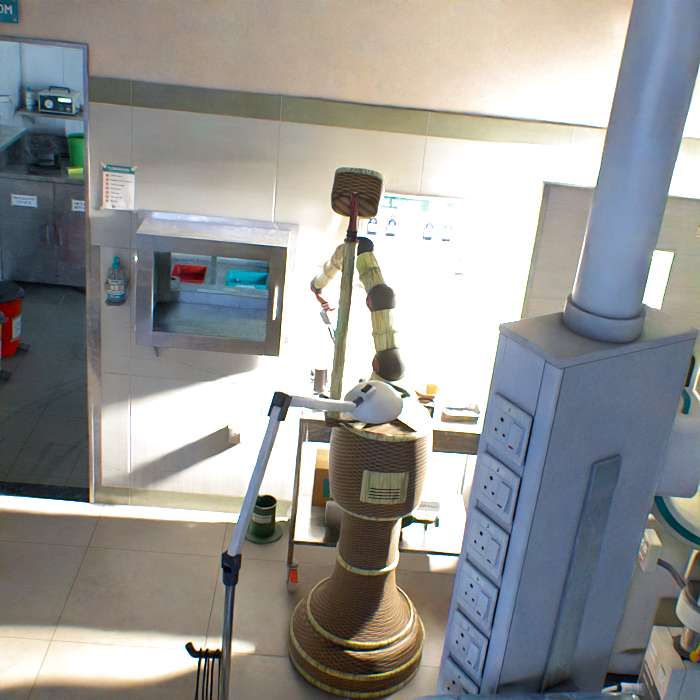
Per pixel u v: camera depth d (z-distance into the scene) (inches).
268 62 150.83
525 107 154.31
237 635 155.38
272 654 152.36
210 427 177.27
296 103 153.27
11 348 232.53
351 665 144.16
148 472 181.04
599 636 68.37
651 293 167.63
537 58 151.20
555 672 66.37
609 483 60.62
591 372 55.54
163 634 153.86
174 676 146.05
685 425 103.60
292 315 168.32
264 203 159.94
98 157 156.35
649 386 59.31
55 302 265.04
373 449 131.80
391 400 109.09
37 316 255.76
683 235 151.03
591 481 59.63
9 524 175.09
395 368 133.51
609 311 56.08
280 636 156.20
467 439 156.26
